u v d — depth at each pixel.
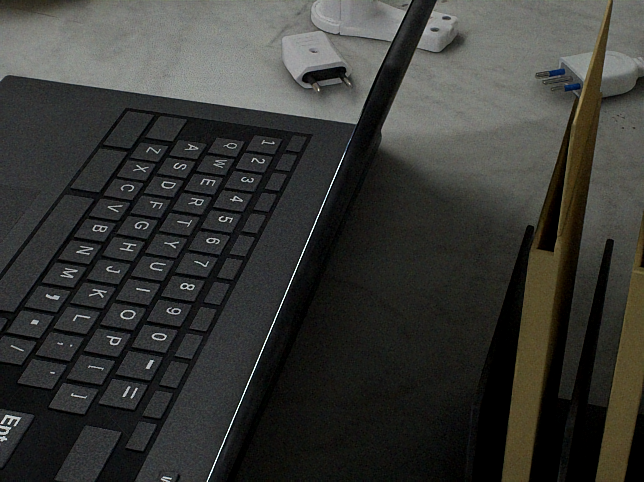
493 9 0.908
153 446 0.549
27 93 0.780
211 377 0.583
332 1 0.872
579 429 0.517
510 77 0.832
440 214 0.710
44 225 0.671
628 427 0.443
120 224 0.675
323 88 0.817
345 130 0.752
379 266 0.673
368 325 0.635
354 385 0.601
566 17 0.900
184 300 0.625
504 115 0.794
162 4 0.907
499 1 0.918
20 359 0.589
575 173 0.431
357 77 0.829
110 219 0.676
